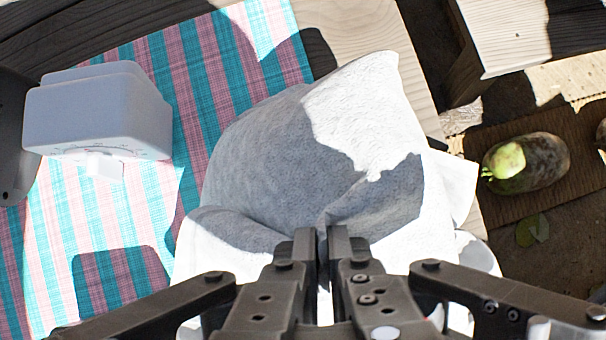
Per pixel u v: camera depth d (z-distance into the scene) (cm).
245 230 19.5
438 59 89.8
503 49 55.8
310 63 28.9
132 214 28.3
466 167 24.5
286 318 8.7
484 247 19.4
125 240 28.1
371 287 9.9
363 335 7.7
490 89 88.6
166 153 27.0
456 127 88.2
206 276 12.0
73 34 30.1
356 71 18.0
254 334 7.7
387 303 9.0
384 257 17.9
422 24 90.7
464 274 11.3
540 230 84.9
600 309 8.2
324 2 29.3
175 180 28.4
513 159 75.7
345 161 17.1
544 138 78.2
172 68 29.1
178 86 29.0
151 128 24.5
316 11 29.2
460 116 88.4
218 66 29.0
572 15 55.8
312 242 15.0
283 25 29.0
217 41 29.1
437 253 17.8
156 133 25.2
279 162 18.7
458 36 89.1
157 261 27.9
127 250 28.1
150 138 24.3
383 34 28.8
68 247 28.3
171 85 29.0
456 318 17.7
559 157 77.2
